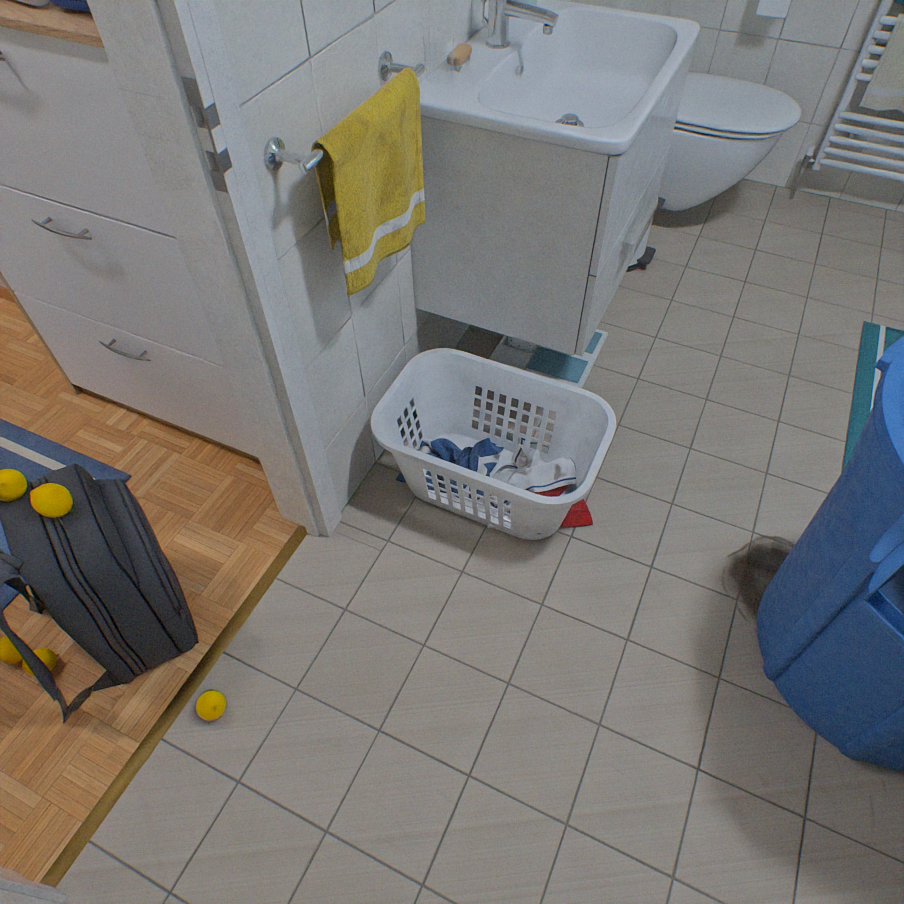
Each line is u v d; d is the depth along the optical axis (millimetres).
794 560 1342
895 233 2495
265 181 1049
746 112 2114
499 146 1313
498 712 1419
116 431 1916
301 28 1009
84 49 1034
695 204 2371
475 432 1866
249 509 1746
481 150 1336
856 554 1068
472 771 1347
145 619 1339
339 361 1461
